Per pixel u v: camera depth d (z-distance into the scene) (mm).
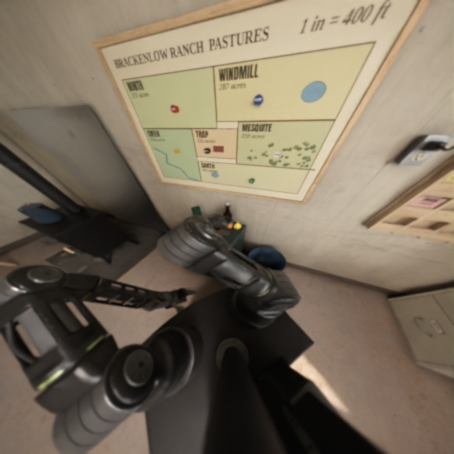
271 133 559
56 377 205
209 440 77
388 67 354
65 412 201
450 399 718
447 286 873
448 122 398
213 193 961
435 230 598
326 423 164
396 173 529
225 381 144
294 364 828
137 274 1338
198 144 705
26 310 243
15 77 792
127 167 1026
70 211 1164
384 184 570
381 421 667
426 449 609
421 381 769
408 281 961
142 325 997
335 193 668
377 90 399
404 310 979
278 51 399
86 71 634
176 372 294
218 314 459
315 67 398
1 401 728
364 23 325
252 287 293
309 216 827
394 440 627
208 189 921
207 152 702
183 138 709
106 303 394
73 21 515
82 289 333
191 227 226
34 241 1736
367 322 997
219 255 242
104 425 194
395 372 797
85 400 203
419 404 706
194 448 270
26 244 1694
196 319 448
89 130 872
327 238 914
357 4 312
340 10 323
